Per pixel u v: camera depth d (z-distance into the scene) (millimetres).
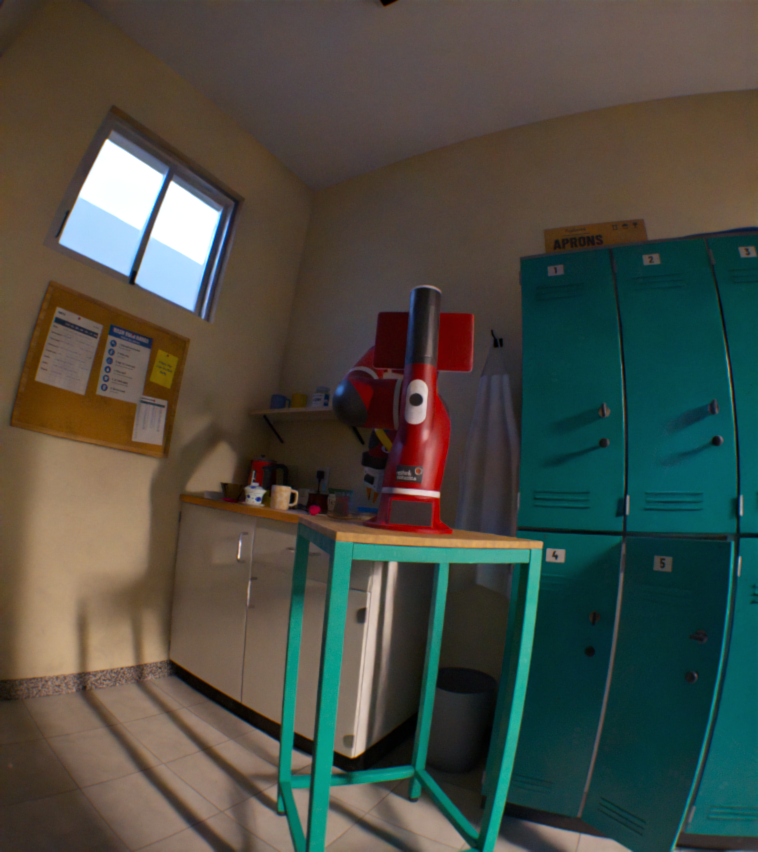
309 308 2443
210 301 2071
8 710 984
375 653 1257
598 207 1650
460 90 1801
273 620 1401
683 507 904
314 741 637
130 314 1613
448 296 1963
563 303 1197
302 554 1056
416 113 1989
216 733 1280
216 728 1316
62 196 1328
